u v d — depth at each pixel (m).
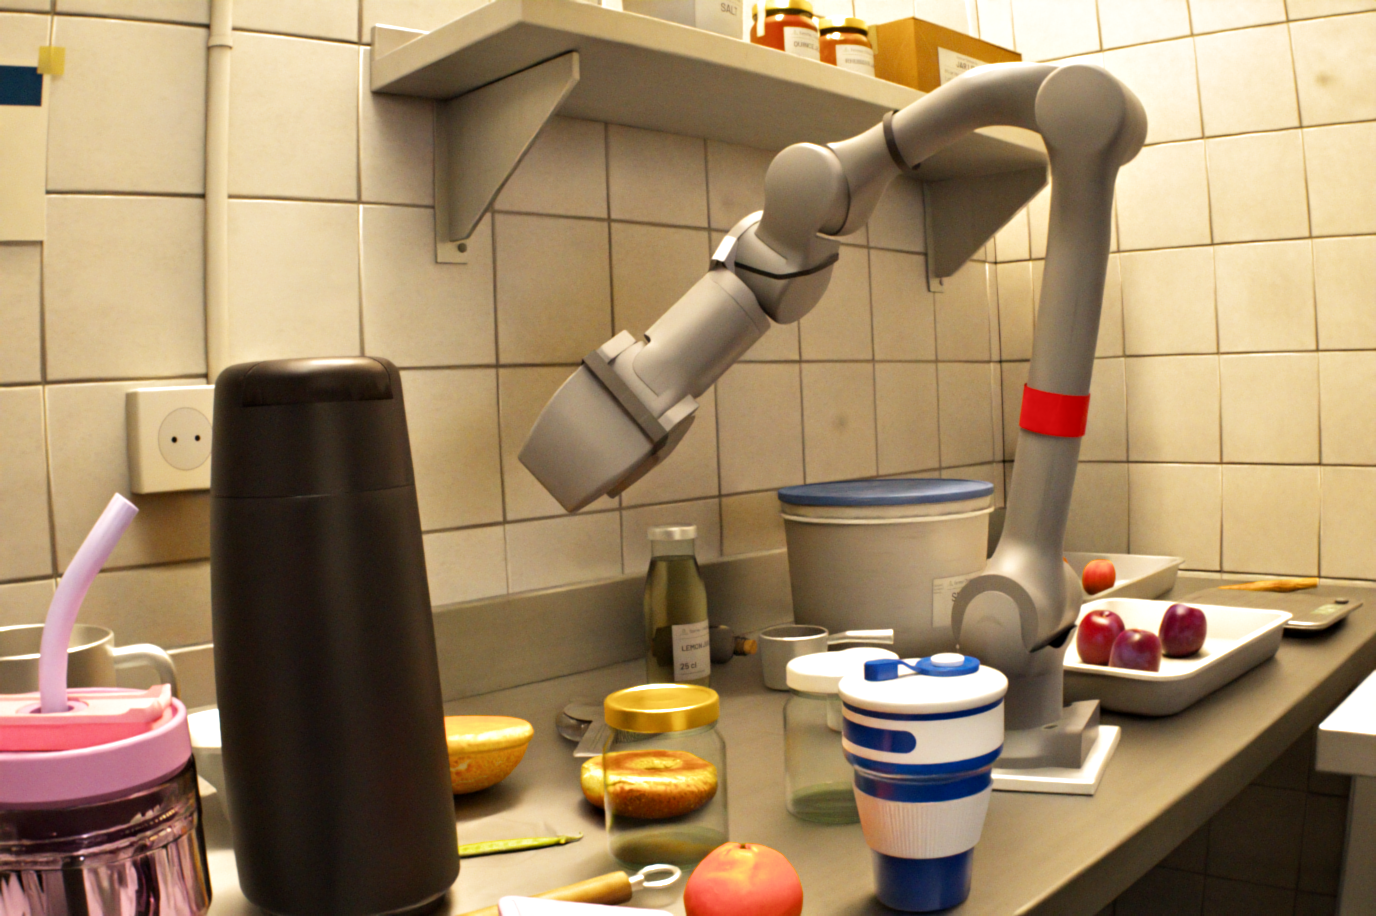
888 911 0.611
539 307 1.212
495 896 0.652
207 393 0.927
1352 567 1.455
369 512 0.589
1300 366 1.492
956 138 0.846
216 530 0.589
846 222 0.903
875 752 0.593
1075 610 0.859
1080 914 0.645
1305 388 1.489
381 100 1.071
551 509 1.229
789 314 0.932
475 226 1.101
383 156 1.076
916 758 0.582
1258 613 1.136
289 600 0.571
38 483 0.855
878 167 0.869
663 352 0.906
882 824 0.603
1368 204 1.395
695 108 1.216
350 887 0.579
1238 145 1.523
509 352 1.187
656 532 1.069
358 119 1.058
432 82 1.048
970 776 0.592
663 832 0.753
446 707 1.095
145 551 0.923
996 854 0.679
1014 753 0.806
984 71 0.816
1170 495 1.651
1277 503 1.532
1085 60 1.680
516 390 1.195
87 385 0.883
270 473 0.571
